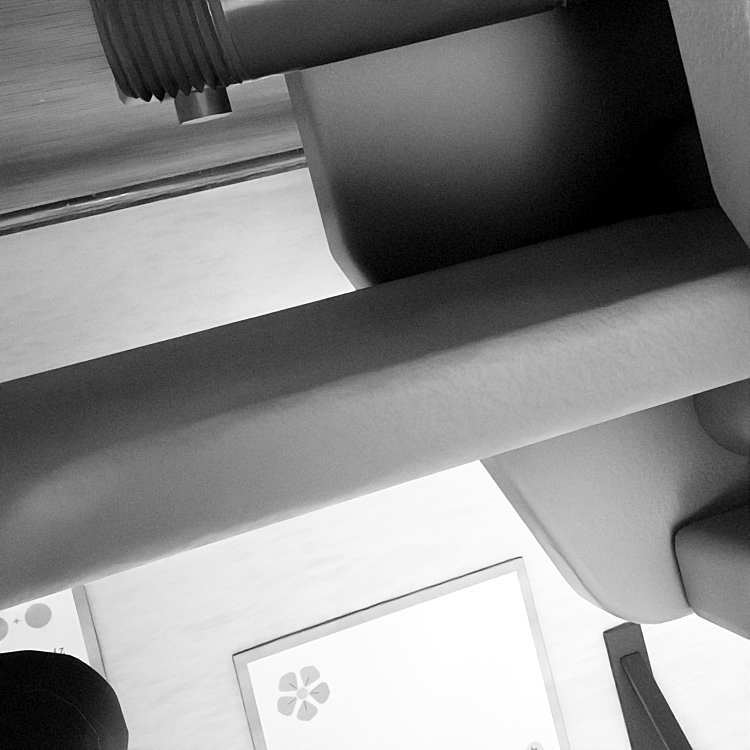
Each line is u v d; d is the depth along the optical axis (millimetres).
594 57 346
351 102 328
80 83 342
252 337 249
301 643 792
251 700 783
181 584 778
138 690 770
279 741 786
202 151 658
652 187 341
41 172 567
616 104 347
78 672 105
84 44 288
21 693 102
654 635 857
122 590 769
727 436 340
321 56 207
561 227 342
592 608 846
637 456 346
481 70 337
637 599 345
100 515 141
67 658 107
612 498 344
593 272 207
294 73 330
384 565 810
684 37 154
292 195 801
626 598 344
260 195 796
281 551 794
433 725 812
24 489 139
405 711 807
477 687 820
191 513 143
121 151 556
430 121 333
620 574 344
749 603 313
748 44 143
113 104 398
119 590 768
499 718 823
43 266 762
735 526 333
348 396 148
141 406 173
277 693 787
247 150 726
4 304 756
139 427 151
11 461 149
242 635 786
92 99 377
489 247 337
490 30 338
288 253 799
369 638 802
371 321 218
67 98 363
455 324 179
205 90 323
